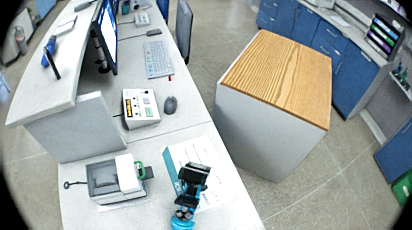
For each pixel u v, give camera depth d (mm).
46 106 440
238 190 700
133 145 789
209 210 644
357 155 1630
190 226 539
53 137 549
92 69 1095
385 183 1381
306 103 955
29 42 2883
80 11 925
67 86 497
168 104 896
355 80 1589
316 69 1168
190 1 3815
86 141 642
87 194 619
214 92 2058
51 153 600
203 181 539
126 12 1629
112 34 954
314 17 1862
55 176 1280
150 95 936
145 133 833
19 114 407
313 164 1572
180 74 1092
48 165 1329
